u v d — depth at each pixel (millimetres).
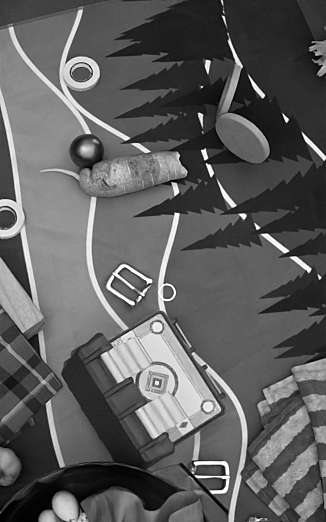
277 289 906
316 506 820
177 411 726
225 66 978
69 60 961
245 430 860
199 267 905
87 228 905
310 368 868
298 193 940
